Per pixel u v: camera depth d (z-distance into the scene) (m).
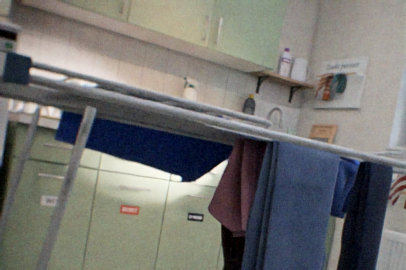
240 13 3.207
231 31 3.191
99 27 3.078
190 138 1.496
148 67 3.278
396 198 1.696
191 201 2.884
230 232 1.462
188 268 2.931
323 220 1.290
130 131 1.398
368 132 3.357
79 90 0.776
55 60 2.977
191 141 1.498
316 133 3.726
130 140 1.402
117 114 1.240
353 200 1.375
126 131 1.392
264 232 1.215
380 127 3.277
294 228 1.252
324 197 1.286
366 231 1.380
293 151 1.222
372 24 3.444
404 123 3.246
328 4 3.844
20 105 2.790
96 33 3.079
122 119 1.363
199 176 1.546
